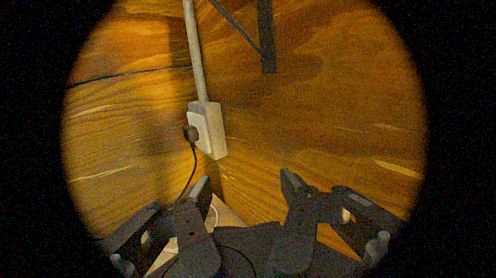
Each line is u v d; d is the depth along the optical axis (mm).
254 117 268
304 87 184
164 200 496
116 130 376
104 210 385
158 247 83
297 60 180
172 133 471
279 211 294
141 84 391
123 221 423
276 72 207
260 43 207
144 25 361
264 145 270
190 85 475
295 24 167
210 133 339
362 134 150
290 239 50
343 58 142
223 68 293
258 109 255
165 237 89
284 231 57
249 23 214
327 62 155
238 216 452
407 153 122
